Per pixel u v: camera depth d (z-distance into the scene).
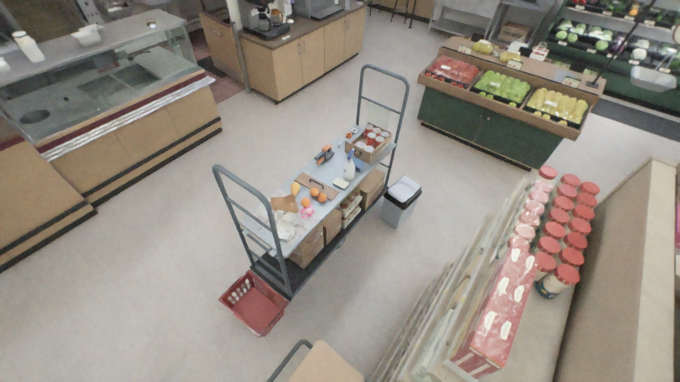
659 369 0.685
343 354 2.331
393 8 6.998
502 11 5.776
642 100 4.703
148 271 2.731
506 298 0.881
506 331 0.821
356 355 2.329
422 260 2.879
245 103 4.507
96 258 2.800
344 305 2.579
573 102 3.125
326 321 2.489
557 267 1.045
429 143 4.017
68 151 2.545
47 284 2.627
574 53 4.800
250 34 4.032
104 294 2.584
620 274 0.940
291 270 2.497
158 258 2.818
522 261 0.962
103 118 2.784
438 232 3.094
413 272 2.796
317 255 2.594
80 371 2.210
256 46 3.952
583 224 1.167
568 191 1.279
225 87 4.779
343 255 2.891
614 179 3.668
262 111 4.386
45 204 2.655
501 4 5.720
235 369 2.246
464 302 1.106
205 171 3.568
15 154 2.328
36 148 2.492
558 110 3.098
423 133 4.154
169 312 2.501
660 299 0.793
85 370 2.215
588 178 3.667
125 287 2.629
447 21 6.321
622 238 1.046
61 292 2.585
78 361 2.252
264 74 4.209
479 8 5.455
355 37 5.174
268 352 2.326
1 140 2.174
